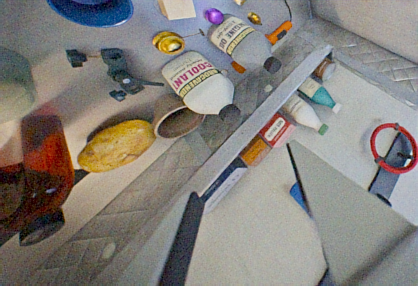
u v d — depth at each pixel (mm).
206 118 594
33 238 210
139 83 335
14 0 224
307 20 816
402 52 633
